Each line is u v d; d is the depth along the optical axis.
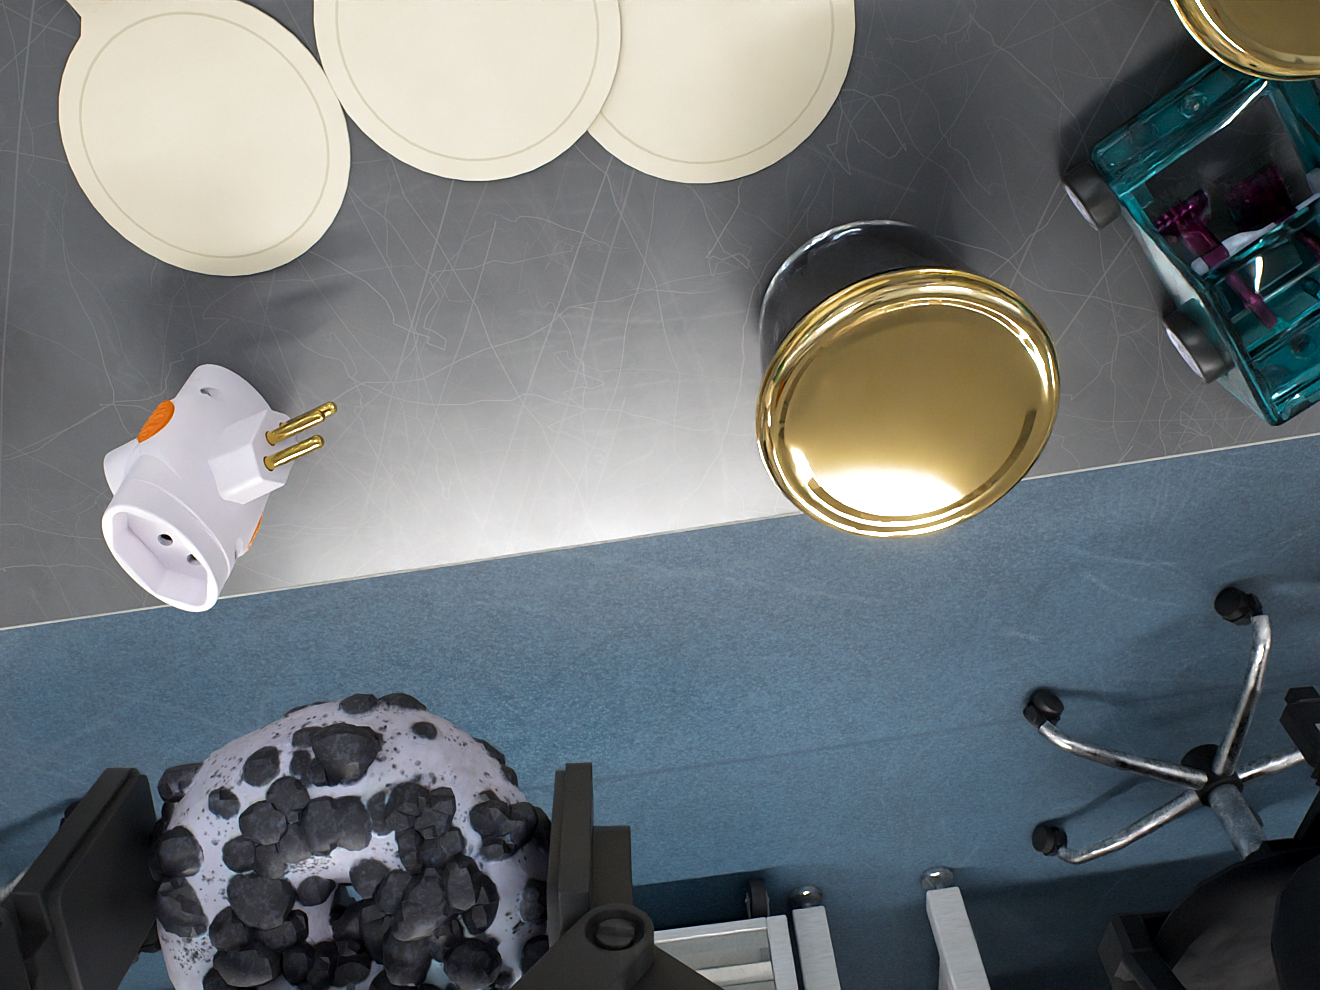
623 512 0.381
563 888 0.166
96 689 1.580
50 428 0.349
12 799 1.721
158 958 2.011
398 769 0.187
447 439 0.360
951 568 1.521
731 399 0.356
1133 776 1.824
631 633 1.562
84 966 0.171
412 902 0.180
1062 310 0.343
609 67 0.290
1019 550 1.508
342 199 0.309
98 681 1.570
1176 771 1.618
